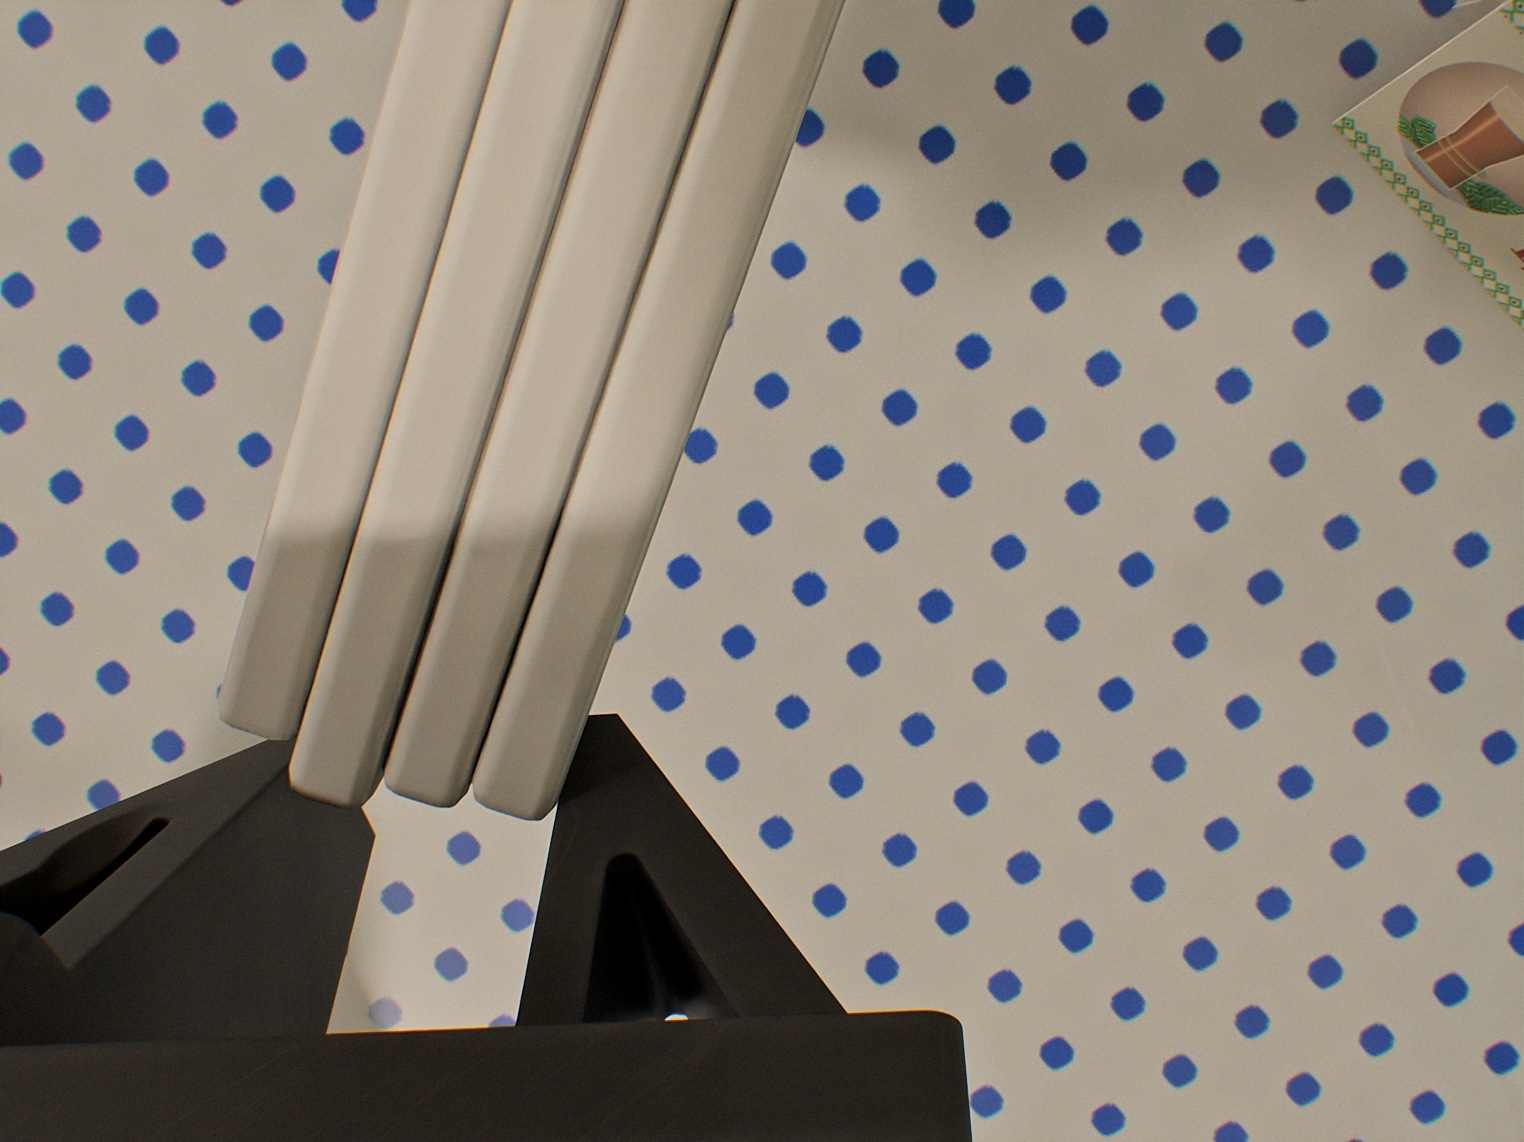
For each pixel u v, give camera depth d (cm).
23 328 32.0
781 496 31.7
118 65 31.2
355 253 10.7
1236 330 30.8
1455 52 26.3
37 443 32.3
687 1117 7.0
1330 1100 32.7
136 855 10.6
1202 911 32.3
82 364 32.0
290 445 11.2
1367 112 29.1
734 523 31.8
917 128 30.6
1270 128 30.3
